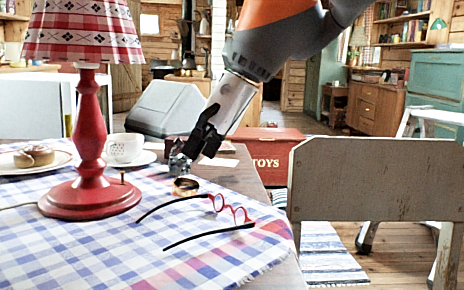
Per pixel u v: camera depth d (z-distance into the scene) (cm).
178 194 67.4
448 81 297.4
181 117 179.9
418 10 382.8
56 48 50.7
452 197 85.5
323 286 168.9
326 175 81.7
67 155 85.4
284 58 66.4
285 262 48.2
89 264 45.5
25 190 67.8
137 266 45.6
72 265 45.1
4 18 270.9
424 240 217.8
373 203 83.7
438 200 85.3
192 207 63.8
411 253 202.2
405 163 83.4
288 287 43.0
